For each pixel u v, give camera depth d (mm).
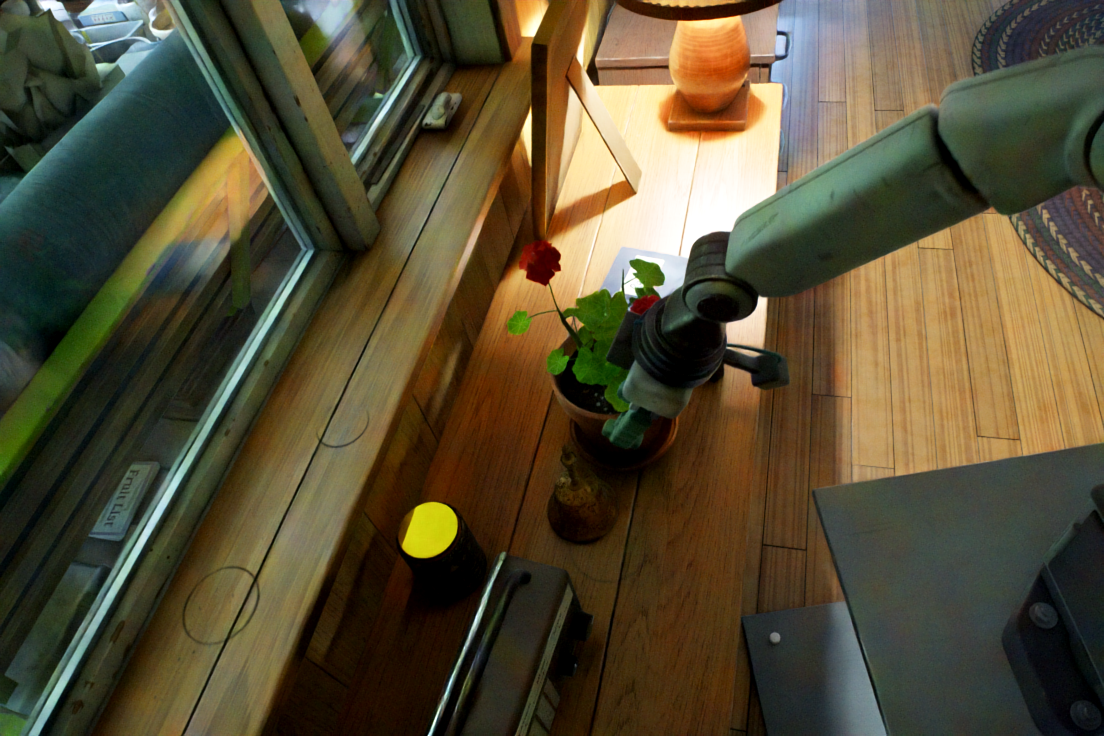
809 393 1627
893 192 368
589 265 1184
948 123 334
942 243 1831
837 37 2481
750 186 1236
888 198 372
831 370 1654
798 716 1223
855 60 2380
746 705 1260
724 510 886
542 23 984
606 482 937
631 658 798
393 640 855
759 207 435
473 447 1004
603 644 812
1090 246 1738
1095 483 816
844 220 392
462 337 1201
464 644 701
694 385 554
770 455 1550
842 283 1805
